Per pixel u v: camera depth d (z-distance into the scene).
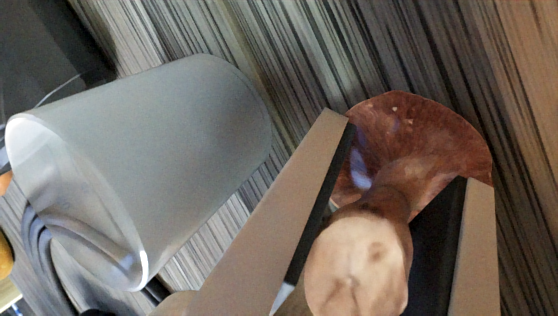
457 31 0.095
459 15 0.093
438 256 0.074
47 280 0.352
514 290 0.118
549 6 0.084
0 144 0.180
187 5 0.136
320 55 0.117
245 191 0.163
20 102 0.165
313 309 0.070
